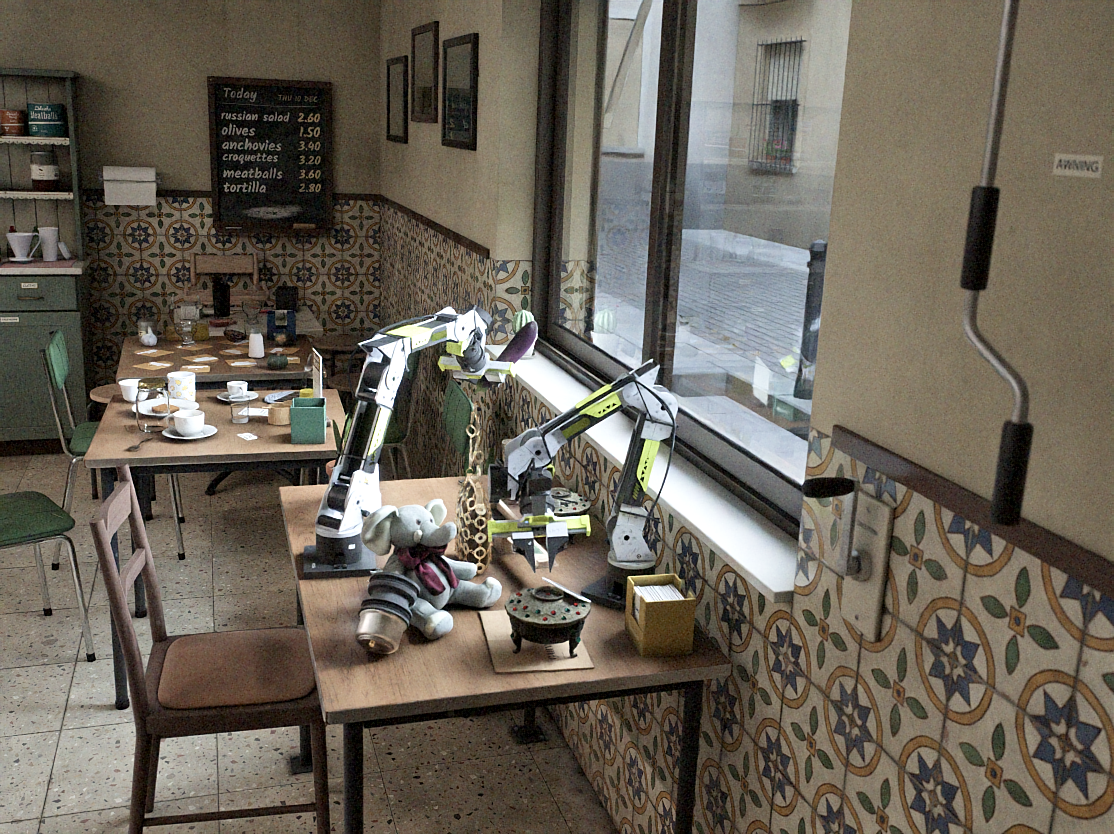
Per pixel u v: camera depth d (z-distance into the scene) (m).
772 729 1.892
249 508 4.709
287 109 5.603
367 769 2.878
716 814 2.123
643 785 2.490
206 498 4.807
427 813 2.707
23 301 5.061
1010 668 1.314
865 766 1.621
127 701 3.117
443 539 2.022
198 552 4.225
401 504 2.645
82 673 3.300
